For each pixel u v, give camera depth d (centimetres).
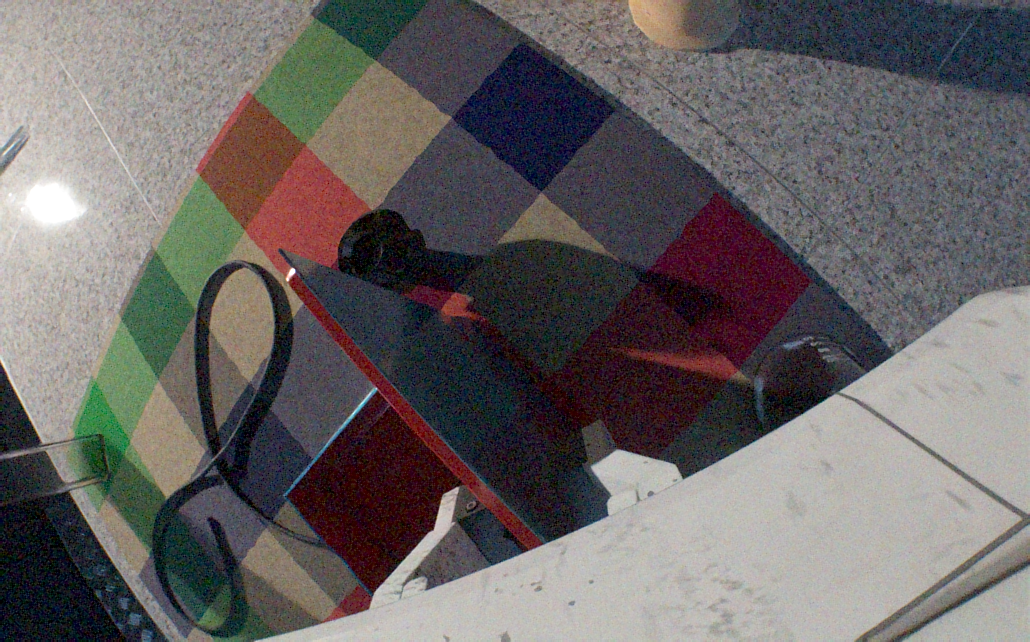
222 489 33.2
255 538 32.6
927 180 25.2
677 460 27.6
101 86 38.3
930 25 24.9
